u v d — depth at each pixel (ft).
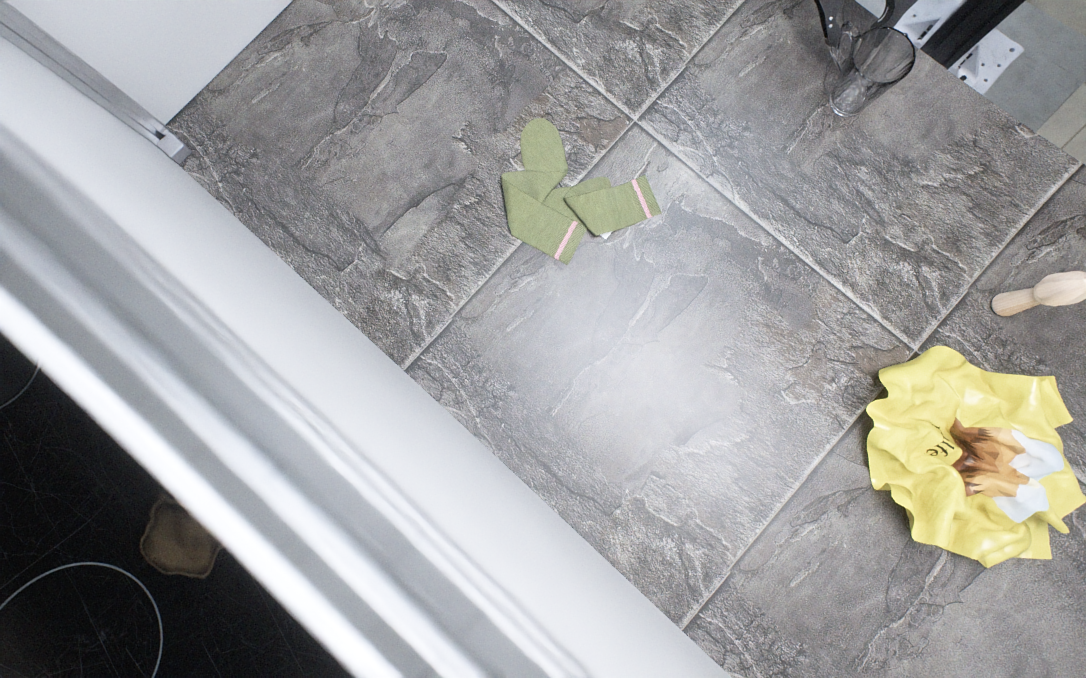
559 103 3.521
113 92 3.035
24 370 2.713
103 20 2.902
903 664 3.110
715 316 3.349
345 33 3.592
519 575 1.394
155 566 2.653
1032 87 4.396
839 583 3.162
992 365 3.296
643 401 3.294
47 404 2.749
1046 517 2.982
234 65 3.574
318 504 0.658
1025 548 3.050
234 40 3.500
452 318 3.366
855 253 3.385
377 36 3.587
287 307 2.103
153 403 0.652
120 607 2.634
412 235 3.431
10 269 0.673
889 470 3.168
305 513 0.657
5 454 2.724
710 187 3.444
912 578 3.162
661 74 3.535
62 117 1.927
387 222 3.442
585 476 3.246
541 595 1.397
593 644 1.391
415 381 3.323
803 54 3.539
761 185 3.442
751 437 3.262
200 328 0.665
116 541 2.669
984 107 3.482
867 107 3.493
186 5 3.145
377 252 3.420
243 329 1.356
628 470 3.248
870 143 3.465
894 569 3.168
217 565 2.650
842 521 3.201
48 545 2.671
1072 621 3.133
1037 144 3.450
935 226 3.398
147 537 2.669
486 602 0.624
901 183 3.433
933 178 3.434
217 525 0.635
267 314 1.718
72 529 2.678
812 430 3.263
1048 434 3.091
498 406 3.300
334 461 0.642
